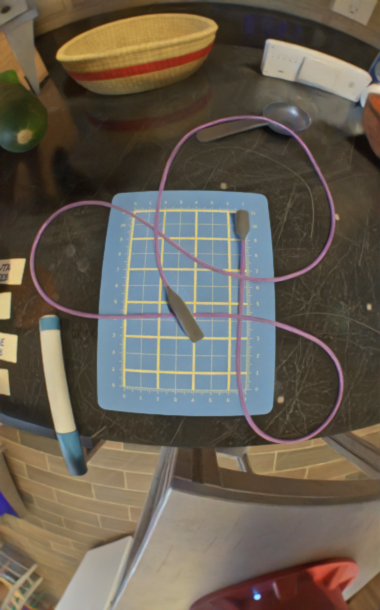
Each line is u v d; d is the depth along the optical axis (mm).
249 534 119
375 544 106
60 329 166
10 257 180
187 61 167
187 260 174
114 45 193
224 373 164
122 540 854
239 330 164
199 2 133
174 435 161
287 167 188
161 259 174
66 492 967
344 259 177
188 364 165
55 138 199
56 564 839
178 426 162
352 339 168
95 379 166
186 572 112
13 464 981
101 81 171
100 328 168
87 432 161
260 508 123
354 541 111
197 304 170
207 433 161
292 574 100
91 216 183
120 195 182
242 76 212
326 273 175
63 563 848
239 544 118
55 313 173
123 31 172
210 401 161
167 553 117
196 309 169
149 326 168
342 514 118
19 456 991
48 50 181
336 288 174
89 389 165
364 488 148
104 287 172
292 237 179
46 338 153
